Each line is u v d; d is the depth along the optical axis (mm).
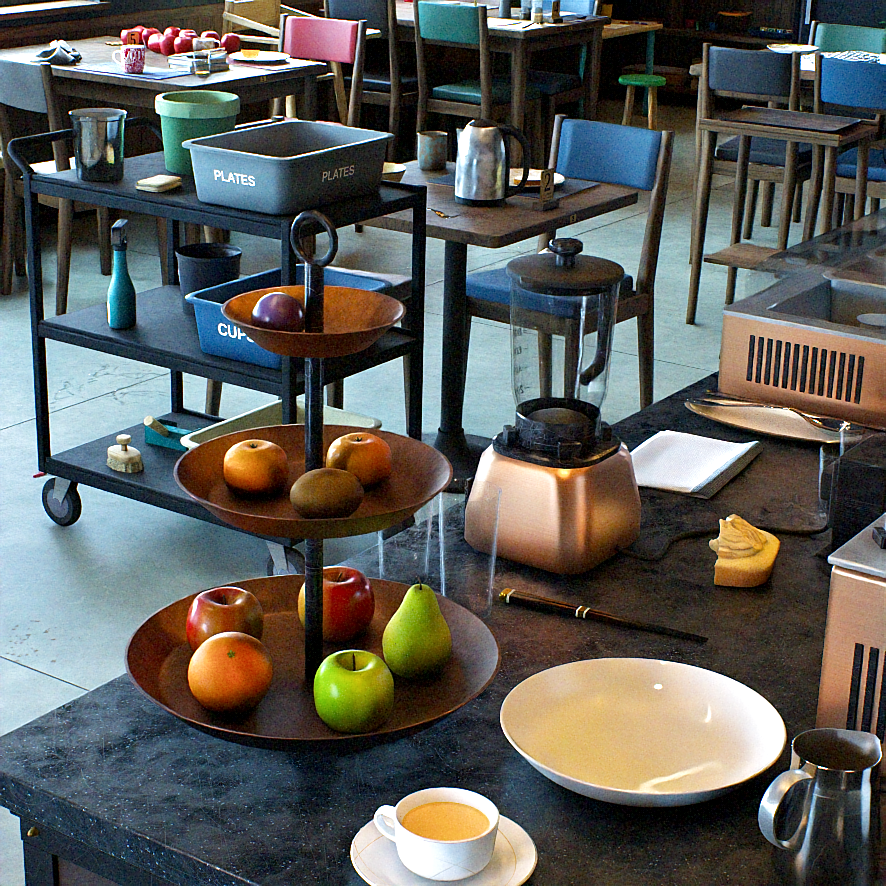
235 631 1738
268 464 1664
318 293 1614
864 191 6326
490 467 2100
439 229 4439
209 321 4123
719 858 1544
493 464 2098
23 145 4305
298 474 1740
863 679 1651
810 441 2523
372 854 1518
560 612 1996
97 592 4199
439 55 9357
